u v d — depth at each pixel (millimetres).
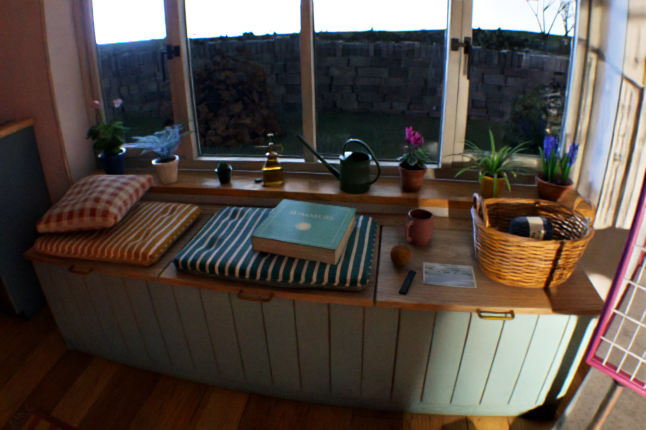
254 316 1066
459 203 1328
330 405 1199
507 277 964
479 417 1121
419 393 1095
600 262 1325
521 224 984
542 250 893
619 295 759
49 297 1233
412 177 1359
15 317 1494
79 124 1594
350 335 1038
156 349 1213
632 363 615
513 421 1090
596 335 630
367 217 1253
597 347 671
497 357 995
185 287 1067
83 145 1637
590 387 990
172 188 1492
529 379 1015
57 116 1448
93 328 1244
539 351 968
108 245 1101
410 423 1124
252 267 1005
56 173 1571
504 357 992
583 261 1336
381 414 1161
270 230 1068
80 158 1624
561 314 881
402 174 1378
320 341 1063
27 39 1309
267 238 1032
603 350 660
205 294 1063
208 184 1500
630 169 1158
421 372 1057
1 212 1318
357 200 1387
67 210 1110
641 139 1107
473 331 970
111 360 1329
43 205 1576
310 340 1068
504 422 1092
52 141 1501
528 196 1355
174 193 1500
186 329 1141
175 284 1038
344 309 1004
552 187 1254
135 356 1258
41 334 1416
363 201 1385
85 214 1097
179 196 1504
